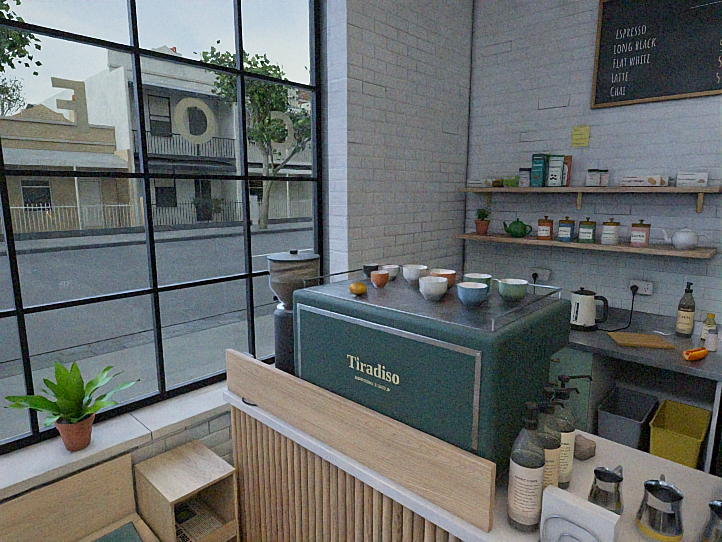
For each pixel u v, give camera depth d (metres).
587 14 2.756
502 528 1.074
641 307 2.749
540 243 2.845
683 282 2.588
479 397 1.064
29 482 1.535
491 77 3.216
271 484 1.679
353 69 2.452
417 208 3.031
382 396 1.277
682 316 2.511
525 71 3.053
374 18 2.525
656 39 2.530
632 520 1.100
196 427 2.009
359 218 2.625
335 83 2.485
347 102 2.449
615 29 2.657
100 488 1.718
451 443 1.134
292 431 1.509
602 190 2.567
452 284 1.469
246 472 1.803
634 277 2.754
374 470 1.293
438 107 3.070
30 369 1.700
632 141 2.680
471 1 3.214
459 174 3.365
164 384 2.093
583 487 1.223
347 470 1.340
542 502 1.017
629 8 2.598
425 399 1.173
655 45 2.536
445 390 1.126
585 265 2.937
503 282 1.363
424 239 3.131
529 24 2.995
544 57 2.957
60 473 1.602
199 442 1.961
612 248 2.569
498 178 3.275
